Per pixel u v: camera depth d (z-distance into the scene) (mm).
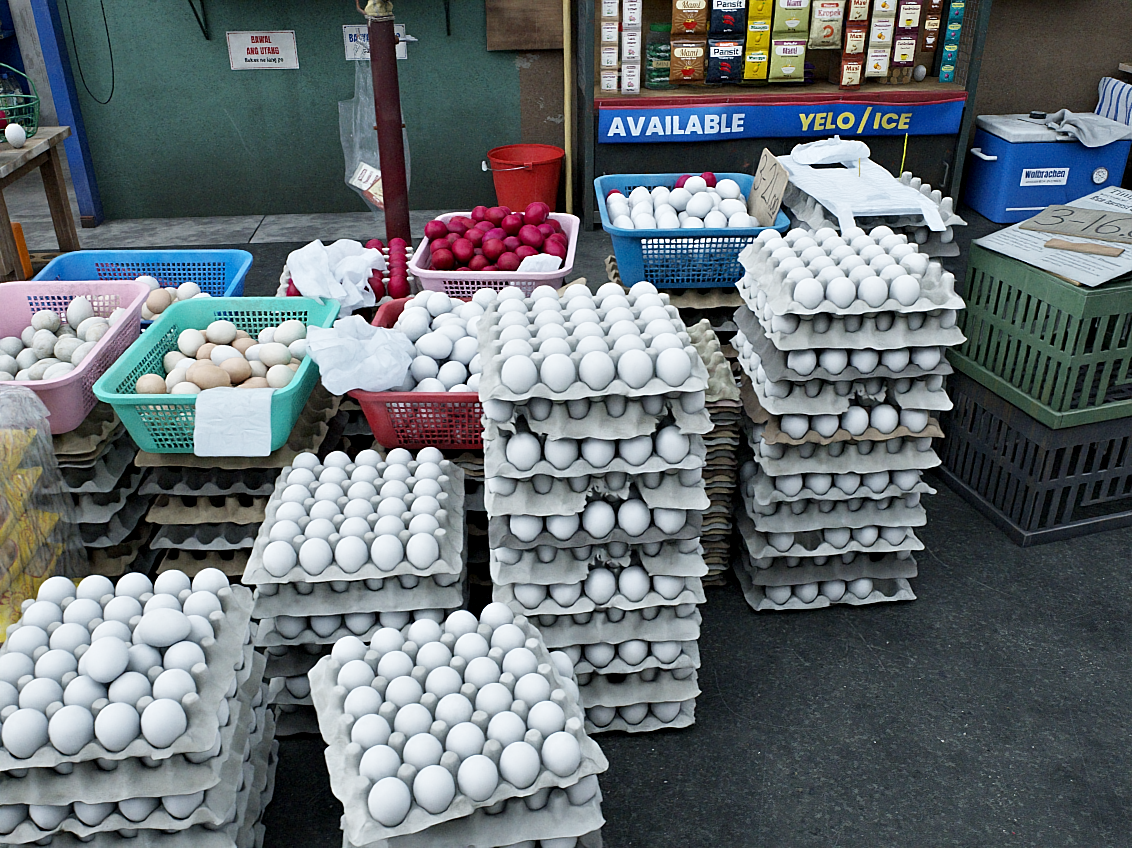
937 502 2059
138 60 3614
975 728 1508
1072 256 1783
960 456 2070
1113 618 1731
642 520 1339
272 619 1440
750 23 3437
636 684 1468
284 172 3837
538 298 1447
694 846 1327
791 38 3471
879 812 1373
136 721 1095
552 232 2070
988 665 1630
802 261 1586
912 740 1488
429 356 1647
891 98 3550
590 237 3627
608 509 1340
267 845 1333
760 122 3537
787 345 1514
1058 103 3956
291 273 1942
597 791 1178
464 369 1647
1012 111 3955
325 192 3885
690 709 1525
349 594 1405
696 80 3511
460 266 1979
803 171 1994
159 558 1907
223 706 1186
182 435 1602
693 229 1839
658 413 1296
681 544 1390
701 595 1424
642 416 1282
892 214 1793
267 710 1447
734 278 1933
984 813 1371
